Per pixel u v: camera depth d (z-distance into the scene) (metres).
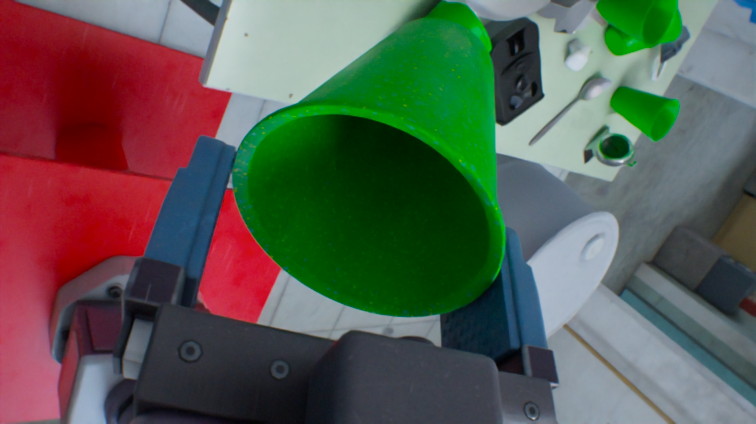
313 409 0.088
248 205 0.161
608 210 2.942
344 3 0.525
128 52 1.098
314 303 1.953
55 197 0.616
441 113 0.134
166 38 1.140
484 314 0.150
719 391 1.791
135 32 1.094
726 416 1.763
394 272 0.182
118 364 0.100
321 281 0.178
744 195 4.505
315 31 0.526
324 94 0.136
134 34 1.095
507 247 0.155
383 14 0.558
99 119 1.142
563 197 1.239
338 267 0.182
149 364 0.088
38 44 0.986
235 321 0.100
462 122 0.139
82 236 0.666
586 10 0.630
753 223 4.412
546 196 1.231
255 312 0.933
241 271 0.860
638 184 2.987
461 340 0.157
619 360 2.106
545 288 1.246
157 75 1.163
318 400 0.087
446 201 0.194
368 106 0.120
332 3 0.518
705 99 2.890
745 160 3.980
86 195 0.639
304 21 0.513
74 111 1.100
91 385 0.590
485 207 0.130
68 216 0.639
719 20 1.721
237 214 0.791
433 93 0.140
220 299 0.868
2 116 1.019
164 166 1.301
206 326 0.097
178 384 0.088
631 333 2.078
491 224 0.133
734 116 3.308
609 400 2.119
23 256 0.632
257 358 0.097
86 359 0.573
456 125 0.135
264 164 0.159
